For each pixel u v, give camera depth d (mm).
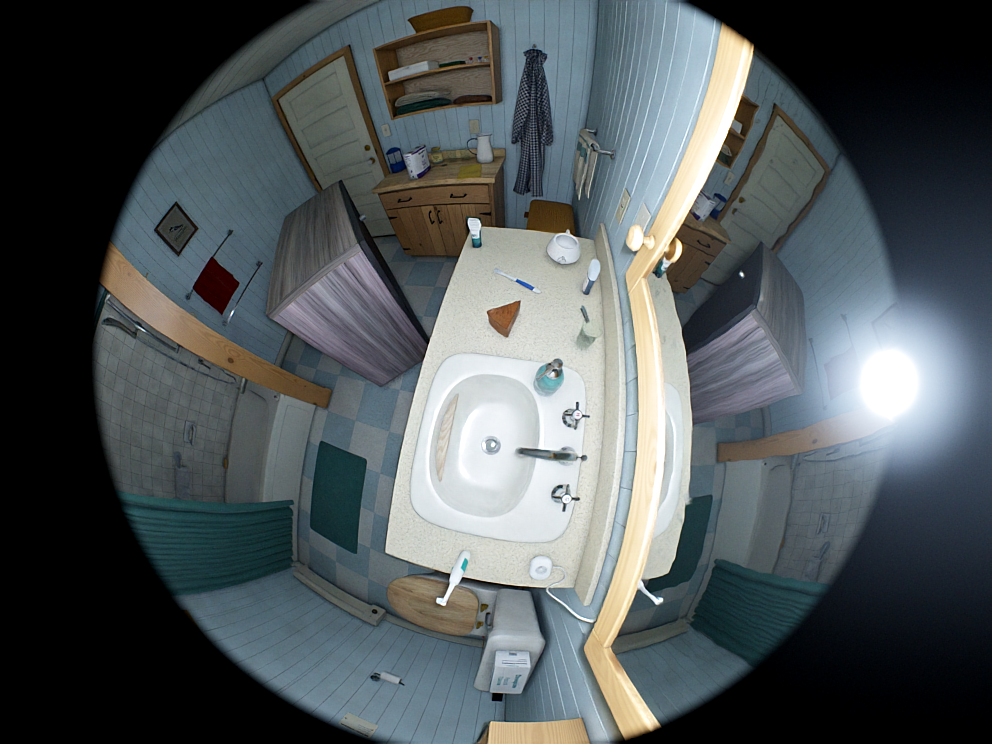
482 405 729
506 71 634
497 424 710
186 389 571
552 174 1371
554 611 444
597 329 683
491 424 711
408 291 1836
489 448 667
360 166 1339
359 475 1266
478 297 745
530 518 477
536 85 688
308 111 650
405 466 549
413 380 1527
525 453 456
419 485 518
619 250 617
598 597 292
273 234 1214
